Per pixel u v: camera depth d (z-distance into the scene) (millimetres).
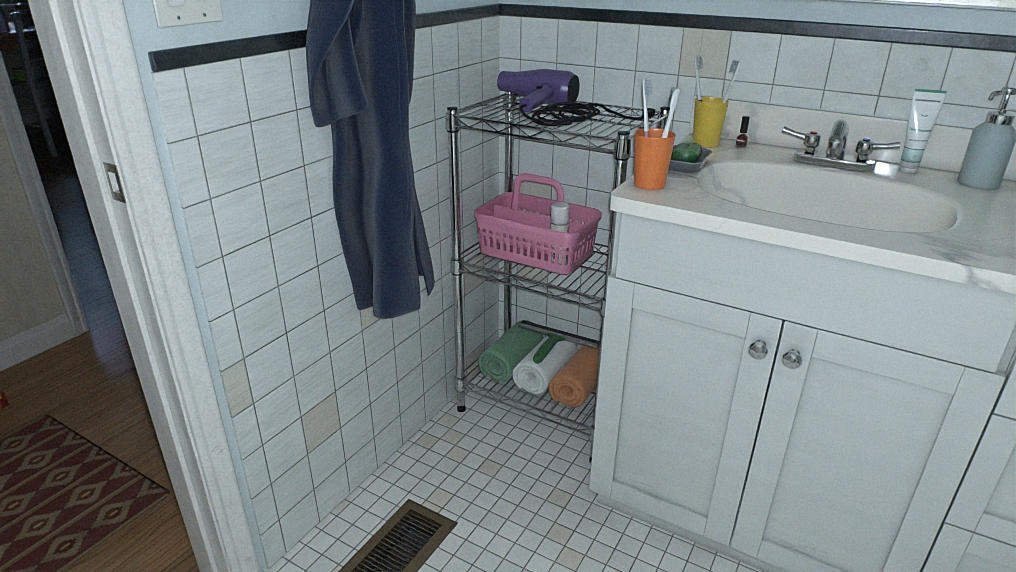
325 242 1376
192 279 1124
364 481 1712
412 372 1789
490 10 1685
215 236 1136
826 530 1270
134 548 1513
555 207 1614
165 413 1188
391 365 1695
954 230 1062
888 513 1188
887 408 1113
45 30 918
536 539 1547
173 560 1485
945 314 1001
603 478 1511
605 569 1472
